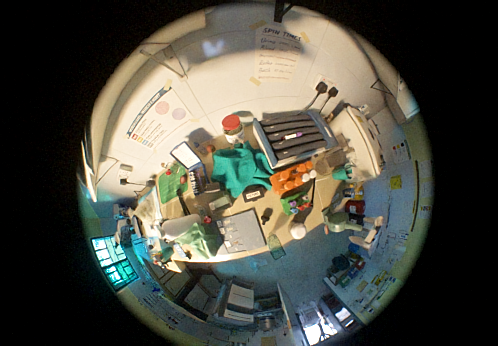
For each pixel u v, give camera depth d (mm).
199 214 324
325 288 875
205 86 129
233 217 321
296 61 83
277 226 323
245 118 327
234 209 330
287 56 70
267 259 1091
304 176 221
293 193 335
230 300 485
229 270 1051
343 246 1076
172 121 170
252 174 293
